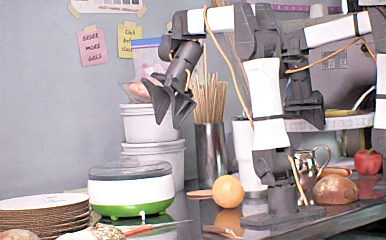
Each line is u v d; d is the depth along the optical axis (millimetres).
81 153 2289
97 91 2337
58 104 2230
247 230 1609
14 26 2127
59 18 2238
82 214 1636
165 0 2558
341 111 2423
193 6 2657
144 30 2485
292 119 2389
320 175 2303
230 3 2803
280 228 1610
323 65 2859
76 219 1619
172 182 1870
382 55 2090
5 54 2105
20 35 2141
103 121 2352
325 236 1675
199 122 2341
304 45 2181
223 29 1806
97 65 2339
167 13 2563
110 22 2380
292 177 1744
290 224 1646
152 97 1945
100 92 2346
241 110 2840
